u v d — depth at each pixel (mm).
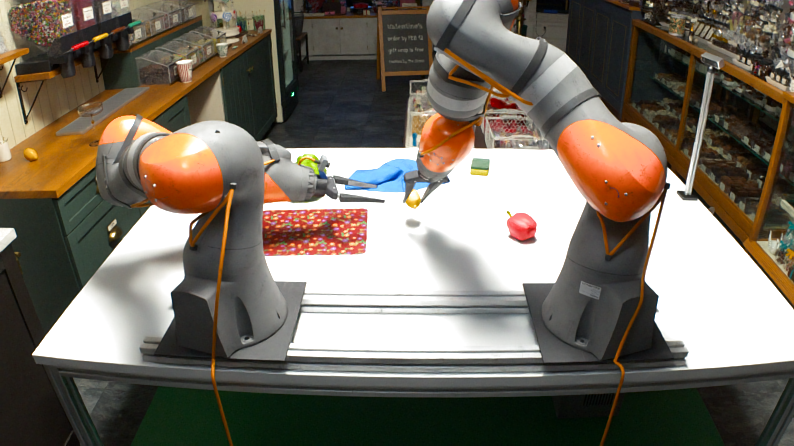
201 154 983
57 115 2505
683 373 1136
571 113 988
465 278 1461
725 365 1130
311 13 7181
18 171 1920
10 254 1442
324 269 1503
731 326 1249
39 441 1531
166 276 1470
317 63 7301
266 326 1175
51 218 1809
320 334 1266
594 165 963
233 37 4077
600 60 5502
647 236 1103
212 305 1073
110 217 2172
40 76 2137
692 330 1245
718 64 1614
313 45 7325
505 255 1558
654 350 1123
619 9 4832
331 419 1749
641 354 1115
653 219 1739
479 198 1876
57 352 1180
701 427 1648
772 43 3087
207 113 3579
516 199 1868
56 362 1173
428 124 1357
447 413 1769
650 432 1652
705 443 1588
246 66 3962
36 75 2134
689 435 1624
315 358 1144
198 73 3173
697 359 1155
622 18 4772
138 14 3274
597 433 1667
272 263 1529
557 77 995
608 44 5205
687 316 1293
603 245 1090
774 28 3008
